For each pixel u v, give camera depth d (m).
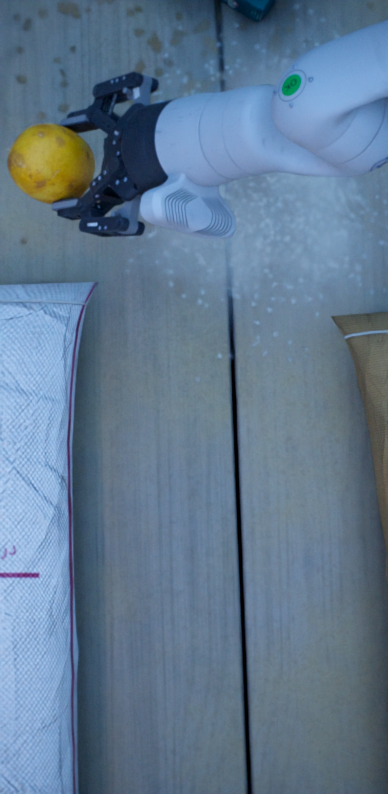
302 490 1.750
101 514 1.746
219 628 1.730
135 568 1.739
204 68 1.813
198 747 1.714
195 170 1.531
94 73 1.812
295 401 1.763
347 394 1.764
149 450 1.756
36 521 1.623
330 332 1.773
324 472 1.753
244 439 1.757
